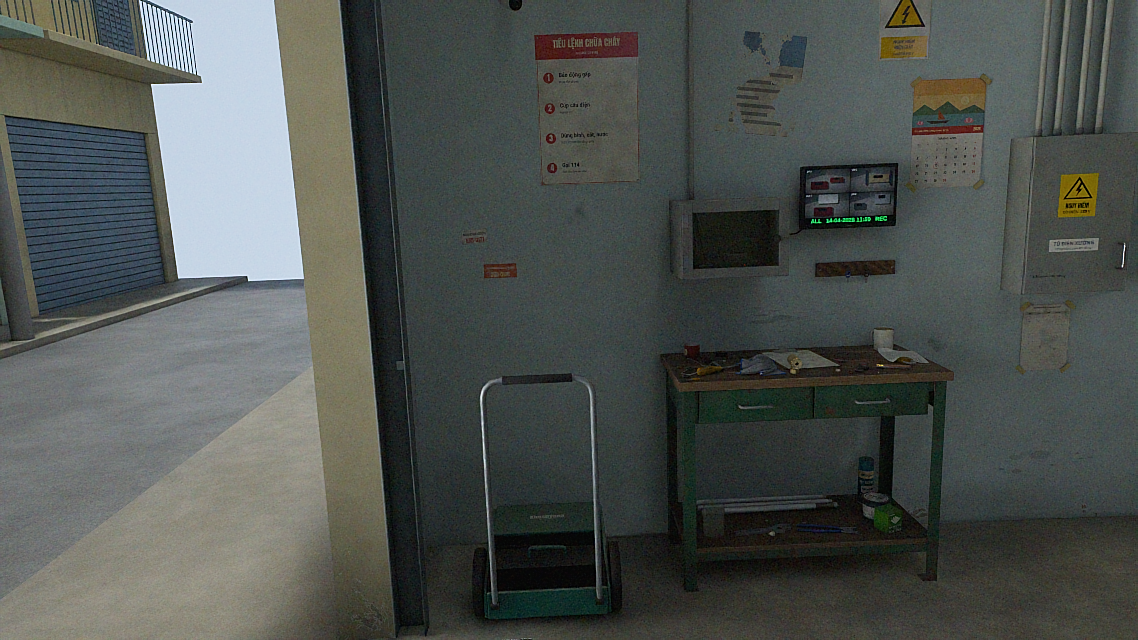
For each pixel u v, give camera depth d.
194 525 3.798
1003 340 3.375
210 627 2.902
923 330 3.355
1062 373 3.411
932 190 3.244
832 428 3.426
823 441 3.436
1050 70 3.169
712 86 3.137
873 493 3.242
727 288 3.294
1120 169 3.086
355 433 2.636
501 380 2.599
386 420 2.702
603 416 3.383
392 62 3.081
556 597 2.782
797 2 3.088
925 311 3.340
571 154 3.167
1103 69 3.133
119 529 3.789
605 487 3.444
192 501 4.095
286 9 2.378
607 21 3.078
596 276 3.266
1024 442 3.466
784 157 3.199
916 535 3.039
